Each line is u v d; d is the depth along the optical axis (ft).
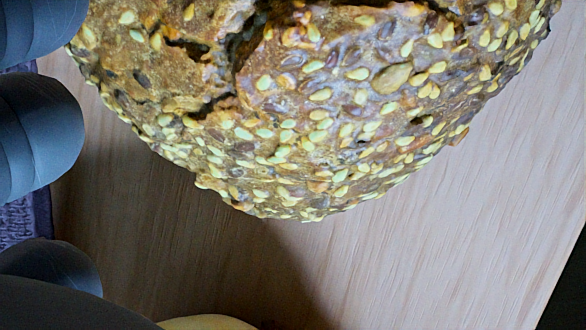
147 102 0.815
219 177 0.837
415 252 0.984
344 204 0.849
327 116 0.768
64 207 1.022
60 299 0.201
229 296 1.048
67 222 1.031
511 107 0.891
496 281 0.987
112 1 0.782
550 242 0.955
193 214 1.002
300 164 0.805
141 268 1.047
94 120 0.964
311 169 0.807
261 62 0.740
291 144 0.789
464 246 0.972
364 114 0.769
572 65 0.862
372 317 1.033
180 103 0.799
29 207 0.966
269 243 1.006
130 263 1.046
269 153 0.802
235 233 1.006
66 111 0.549
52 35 0.491
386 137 0.791
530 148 0.908
